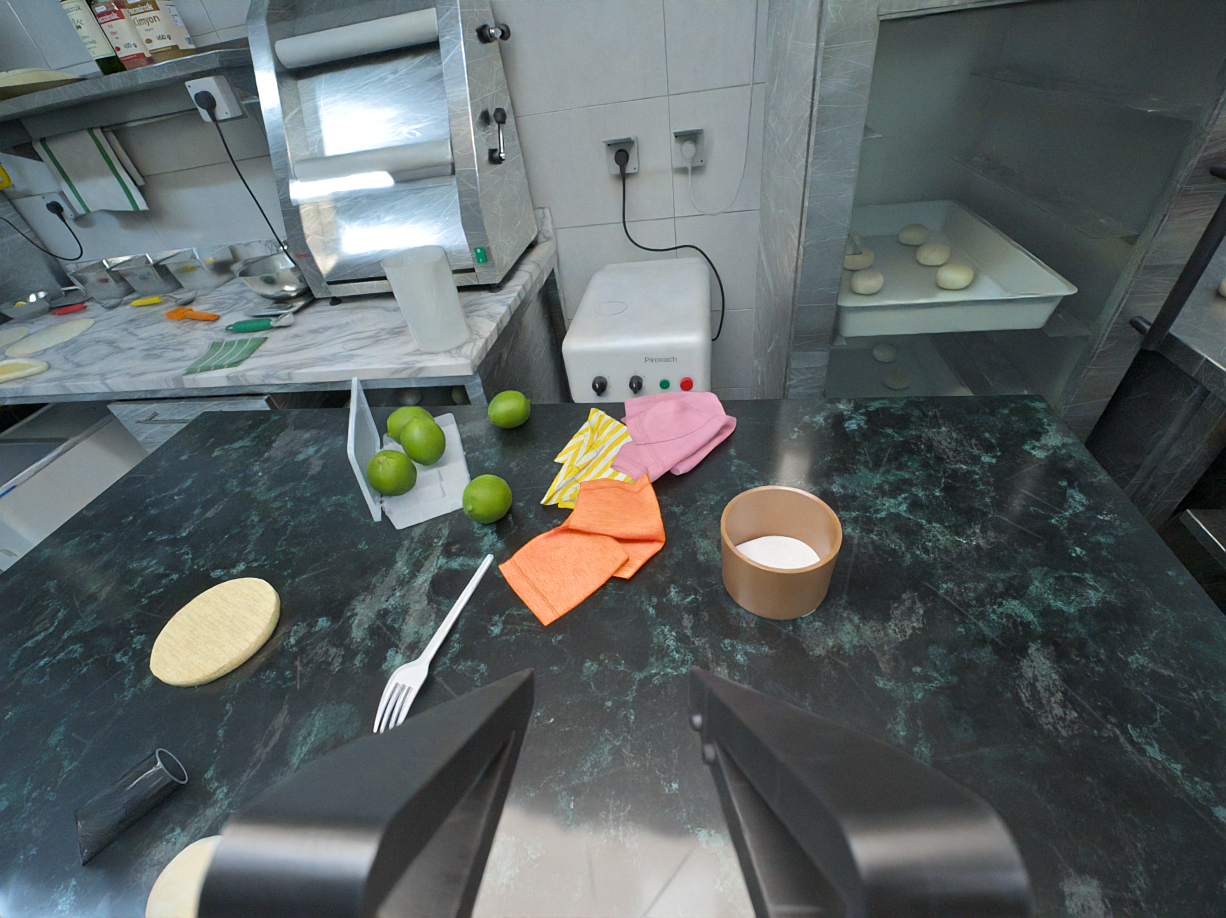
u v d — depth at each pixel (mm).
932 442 691
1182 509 936
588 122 1358
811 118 715
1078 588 503
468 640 550
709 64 1241
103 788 475
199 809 450
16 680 583
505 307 1180
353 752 79
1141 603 482
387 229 1247
